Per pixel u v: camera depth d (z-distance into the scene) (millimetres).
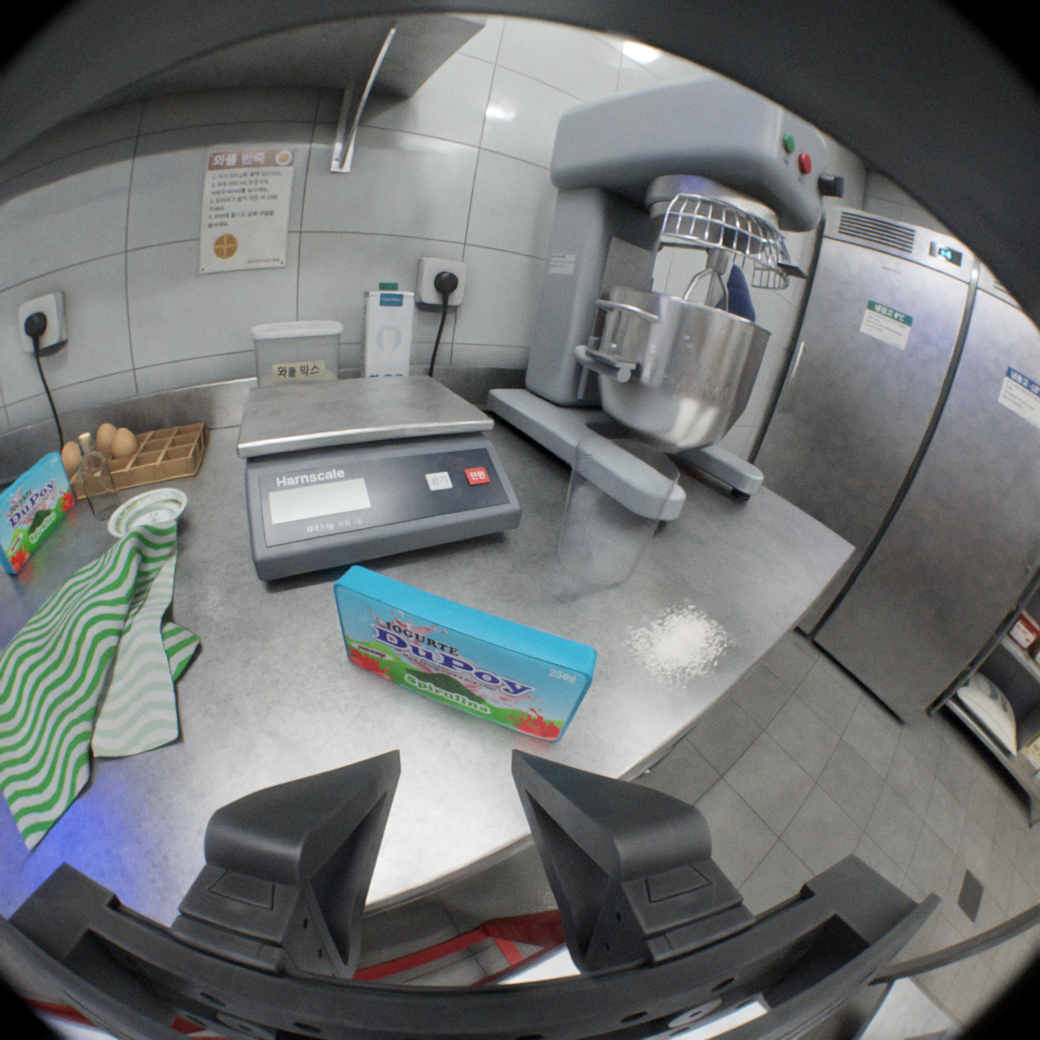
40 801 78
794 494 1525
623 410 513
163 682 184
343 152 398
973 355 688
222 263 428
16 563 195
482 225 611
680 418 470
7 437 284
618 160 387
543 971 109
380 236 540
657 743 224
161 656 193
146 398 438
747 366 426
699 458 629
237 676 213
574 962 55
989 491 736
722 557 430
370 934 532
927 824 649
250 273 464
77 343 337
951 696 1026
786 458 1530
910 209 953
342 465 328
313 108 344
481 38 356
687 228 421
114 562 214
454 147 494
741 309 967
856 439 1222
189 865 106
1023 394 532
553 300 613
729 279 940
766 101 202
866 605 1261
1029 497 575
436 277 604
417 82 347
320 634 260
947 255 634
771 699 1252
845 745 1043
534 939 262
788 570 428
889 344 993
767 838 782
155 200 302
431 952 459
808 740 1081
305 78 286
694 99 259
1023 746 577
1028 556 589
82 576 214
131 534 236
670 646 301
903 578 1103
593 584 358
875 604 1222
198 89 217
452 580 334
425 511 339
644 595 354
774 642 316
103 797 110
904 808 746
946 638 919
